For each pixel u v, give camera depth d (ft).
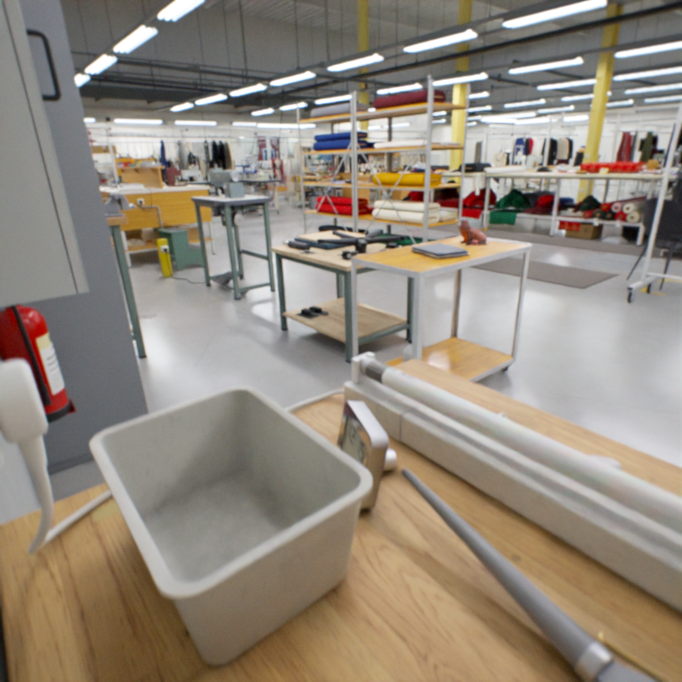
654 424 6.887
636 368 8.676
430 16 61.542
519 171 25.164
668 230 13.194
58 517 1.473
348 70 45.623
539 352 9.490
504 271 16.071
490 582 1.208
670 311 11.690
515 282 14.724
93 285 5.798
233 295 14.141
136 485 1.413
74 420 6.105
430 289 14.206
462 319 11.526
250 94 42.113
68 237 2.805
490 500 1.495
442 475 1.618
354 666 1.017
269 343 10.343
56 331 5.678
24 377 0.835
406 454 1.738
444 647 1.051
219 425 1.558
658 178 18.520
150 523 1.424
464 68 36.803
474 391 2.188
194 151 58.763
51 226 2.735
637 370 8.596
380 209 16.820
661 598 1.141
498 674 0.993
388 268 6.596
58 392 5.004
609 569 1.236
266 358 9.561
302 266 17.748
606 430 6.771
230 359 9.560
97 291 5.847
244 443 1.616
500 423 1.497
